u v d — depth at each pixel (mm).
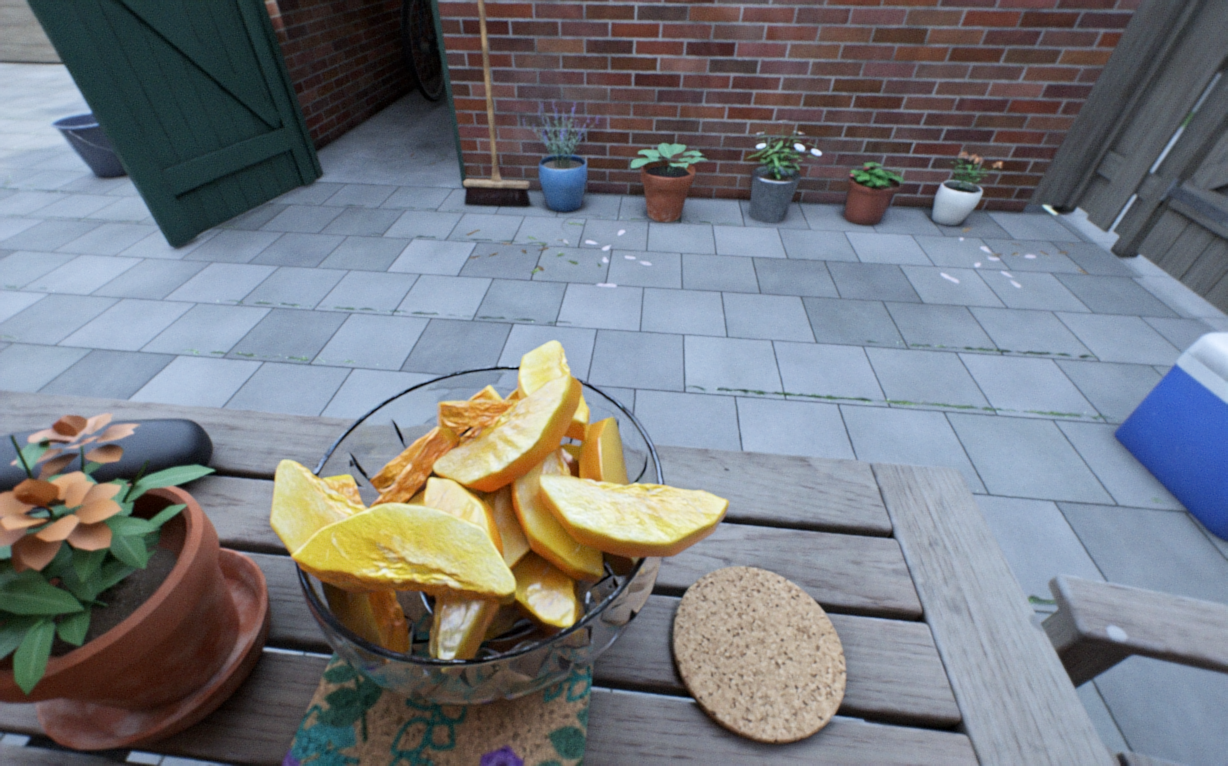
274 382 1614
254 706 290
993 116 2322
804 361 1698
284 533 247
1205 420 1229
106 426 394
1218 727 927
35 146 3298
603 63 2350
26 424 451
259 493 398
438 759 268
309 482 262
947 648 313
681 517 257
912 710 289
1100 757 272
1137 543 1202
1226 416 1187
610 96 2435
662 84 2380
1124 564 1162
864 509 387
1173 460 1299
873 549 363
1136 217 2171
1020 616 328
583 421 292
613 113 2482
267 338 1784
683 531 251
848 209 2475
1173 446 1299
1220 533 1205
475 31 2322
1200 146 1938
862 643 316
